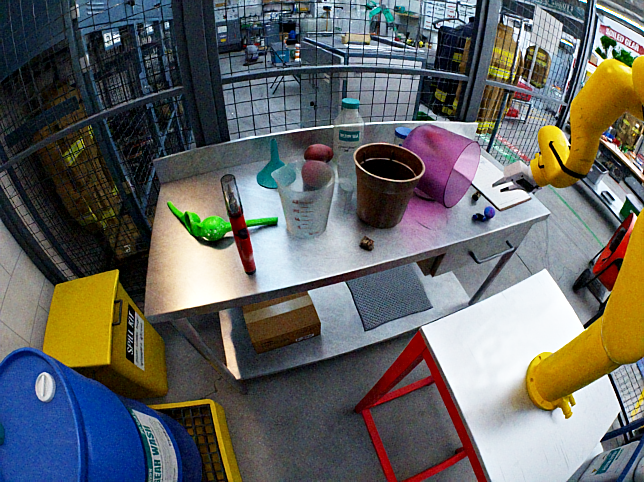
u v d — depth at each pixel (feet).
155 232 2.176
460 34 4.411
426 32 11.439
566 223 6.805
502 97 5.137
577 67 2.766
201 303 1.743
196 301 1.751
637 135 7.712
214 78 2.139
